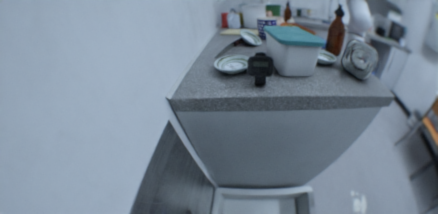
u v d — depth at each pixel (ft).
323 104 0.748
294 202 2.170
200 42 1.683
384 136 2.463
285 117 0.886
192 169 1.333
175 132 1.043
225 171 1.772
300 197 2.069
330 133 0.939
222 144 1.242
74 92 0.299
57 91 0.232
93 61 0.369
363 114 0.723
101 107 0.422
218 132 1.114
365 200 1.553
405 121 2.280
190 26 1.332
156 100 0.823
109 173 0.419
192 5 1.342
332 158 1.262
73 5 0.217
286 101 0.789
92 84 0.376
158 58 0.827
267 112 0.879
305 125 0.913
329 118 0.823
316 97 0.724
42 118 0.176
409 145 1.603
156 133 0.809
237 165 1.561
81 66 0.318
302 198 1.969
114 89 0.492
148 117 0.739
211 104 0.903
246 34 1.579
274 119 0.915
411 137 1.609
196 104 0.924
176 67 1.083
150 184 0.670
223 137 1.156
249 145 1.194
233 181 2.112
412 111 2.010
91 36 0.337
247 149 1.250
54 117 0.220
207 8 1.986
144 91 0.706
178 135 1.090
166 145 0.901
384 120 2.873
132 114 0.609
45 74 0.182
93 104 0.383
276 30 0.932
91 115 0.372
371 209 1.291
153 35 0.745
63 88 0.254
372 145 2.495
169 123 0.961
